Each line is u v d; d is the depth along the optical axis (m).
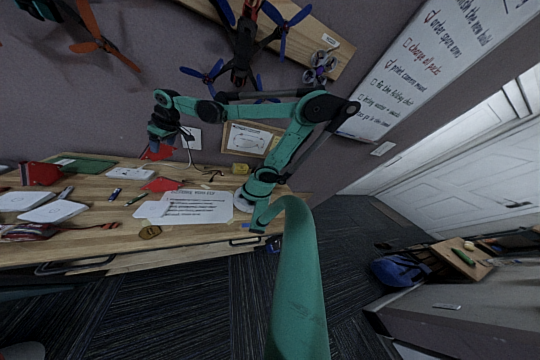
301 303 0.054
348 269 1.096
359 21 0.315
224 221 0.365
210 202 0.412
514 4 0.335
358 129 0.602
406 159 1.646
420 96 0.515
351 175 1.003
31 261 0.211
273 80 0.385
